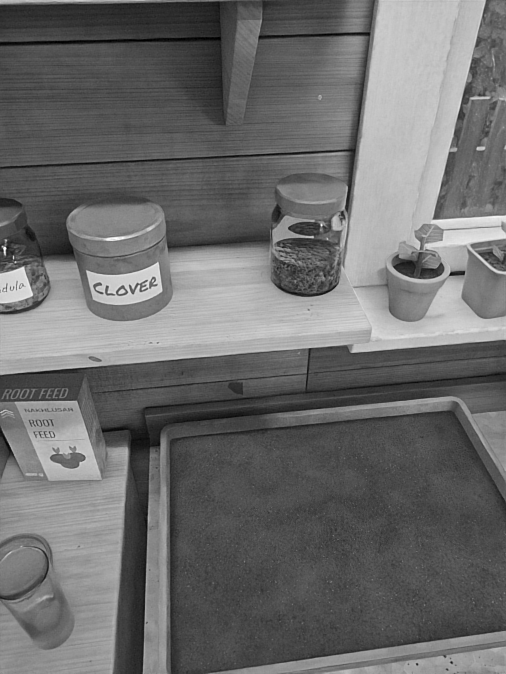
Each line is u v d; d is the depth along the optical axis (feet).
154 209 1.688
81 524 2.302
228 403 2.704
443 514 2.305
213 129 1.843
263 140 1.890
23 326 1.712
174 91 1.747
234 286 1.888
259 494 2.379
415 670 1.977
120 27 1.612
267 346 1.692
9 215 1.614
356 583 2.053
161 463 2.414
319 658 1.790
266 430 2.638
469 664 1.993
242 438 2.599
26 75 1.662
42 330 1.695
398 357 2.695
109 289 1.651
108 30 1.613
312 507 2.328
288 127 1.871
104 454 2.532
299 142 1.911
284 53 1.716
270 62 1.728
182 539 2.192
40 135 1.782
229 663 1.845
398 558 2.130
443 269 2.009
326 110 1.850
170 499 2.343
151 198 1.979
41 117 1.747
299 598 2.021
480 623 1.938
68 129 1.781
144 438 2.859
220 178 1.963
